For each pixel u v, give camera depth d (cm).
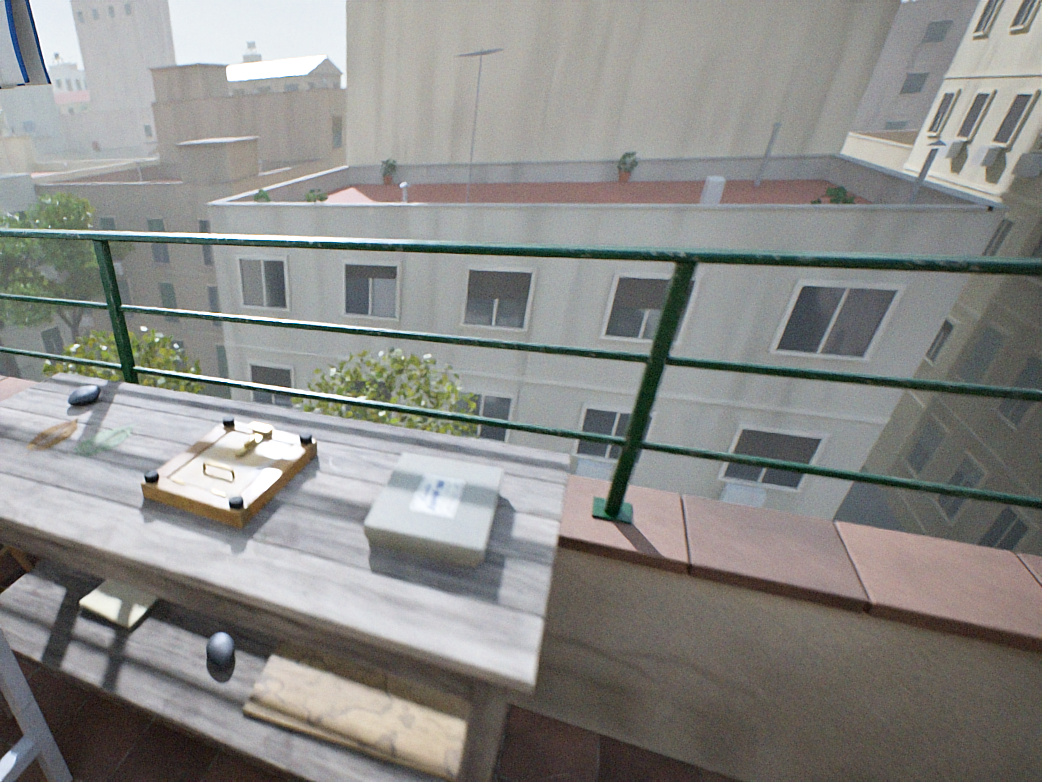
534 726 137.1
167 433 114.8
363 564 78.6
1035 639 85.0
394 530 78.4
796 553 102.7
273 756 100.8
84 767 135.1
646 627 114.9
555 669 130.8
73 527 89.8
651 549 105.8
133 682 115.9
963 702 95.8
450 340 112.0
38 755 121.5
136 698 112.6
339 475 98.1
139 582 88.6
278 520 88.2
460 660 64.3
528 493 90.3
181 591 84.8
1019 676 90.2
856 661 100.1
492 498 83.3
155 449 109.5
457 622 68.9
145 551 83.7
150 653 121.9
